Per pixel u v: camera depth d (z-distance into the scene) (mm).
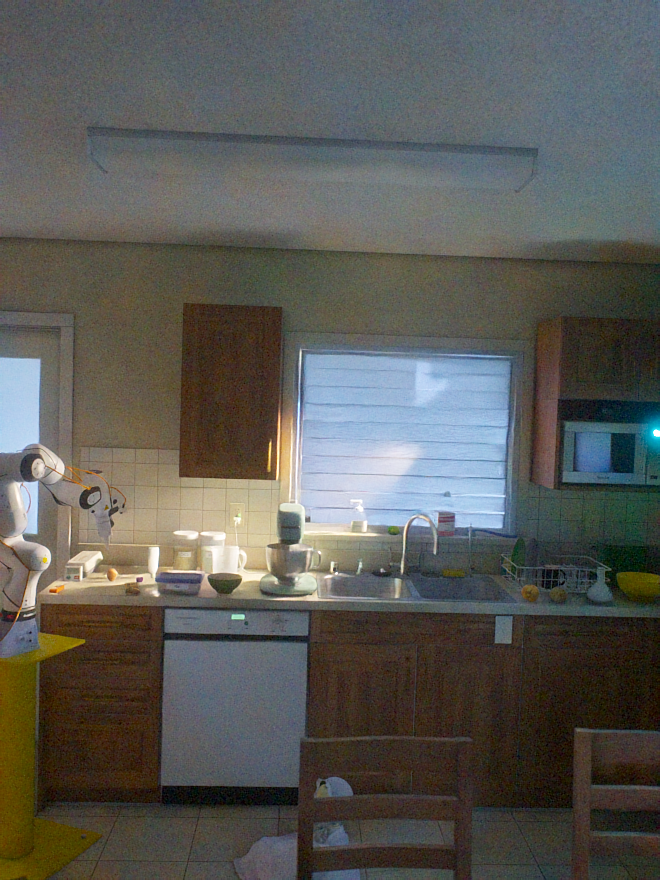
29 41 1711
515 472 4087
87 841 3232
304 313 4000
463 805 1960
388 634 3495
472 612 3469
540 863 3209
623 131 2140
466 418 4075
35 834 3270
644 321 3680
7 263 3929
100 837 3279
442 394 4063
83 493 3373
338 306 4005
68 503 3407
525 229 3366
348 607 3446
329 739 1956
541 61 1723
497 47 1663
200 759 3493
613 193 2758
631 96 1899
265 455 3700
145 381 3985
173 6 1535
